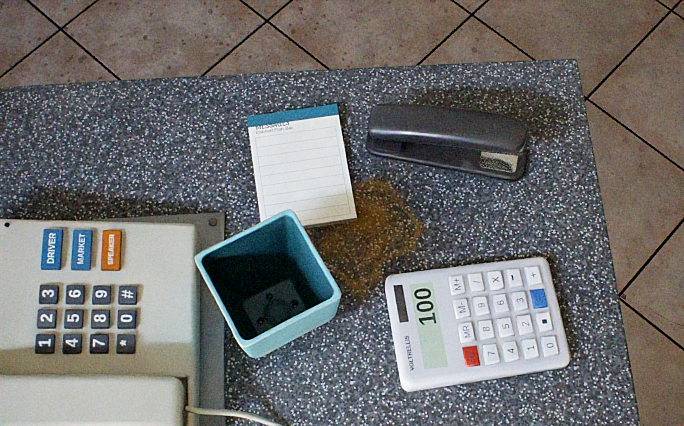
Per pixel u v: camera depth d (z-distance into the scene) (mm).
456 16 2050
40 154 897
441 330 822
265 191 881
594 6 2073
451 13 2052
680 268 1835
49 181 886
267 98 929
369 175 899
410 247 872
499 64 953
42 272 795
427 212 886
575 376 829
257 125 908
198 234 847
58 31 2004
